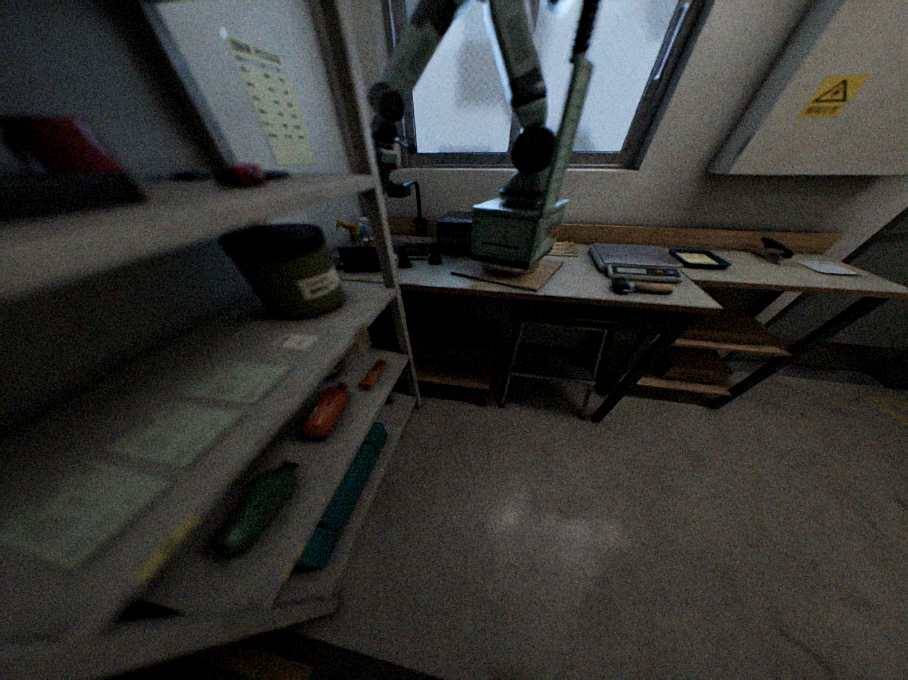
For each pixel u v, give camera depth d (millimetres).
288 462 661
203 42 595
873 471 1132
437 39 573
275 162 815
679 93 835
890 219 965
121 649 282
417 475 1136
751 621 783
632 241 1159
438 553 920
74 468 375
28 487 355
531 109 632
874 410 1385
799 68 681
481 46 923
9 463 382
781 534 955
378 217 670
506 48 569
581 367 1312
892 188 905
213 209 299
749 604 812
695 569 879
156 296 590
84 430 425
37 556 294
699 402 1438
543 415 1379
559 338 1697
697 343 1121
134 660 296
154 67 526
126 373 531
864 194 929
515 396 1483
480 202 1182
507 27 549
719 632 766
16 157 372
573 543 939
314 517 612
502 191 784
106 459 385
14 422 438
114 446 400
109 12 462
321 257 624
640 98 929
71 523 319
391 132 688
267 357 567
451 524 989
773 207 1003
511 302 1557
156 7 483
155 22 484
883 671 708
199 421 435
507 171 1076
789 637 757
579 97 550
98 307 508
